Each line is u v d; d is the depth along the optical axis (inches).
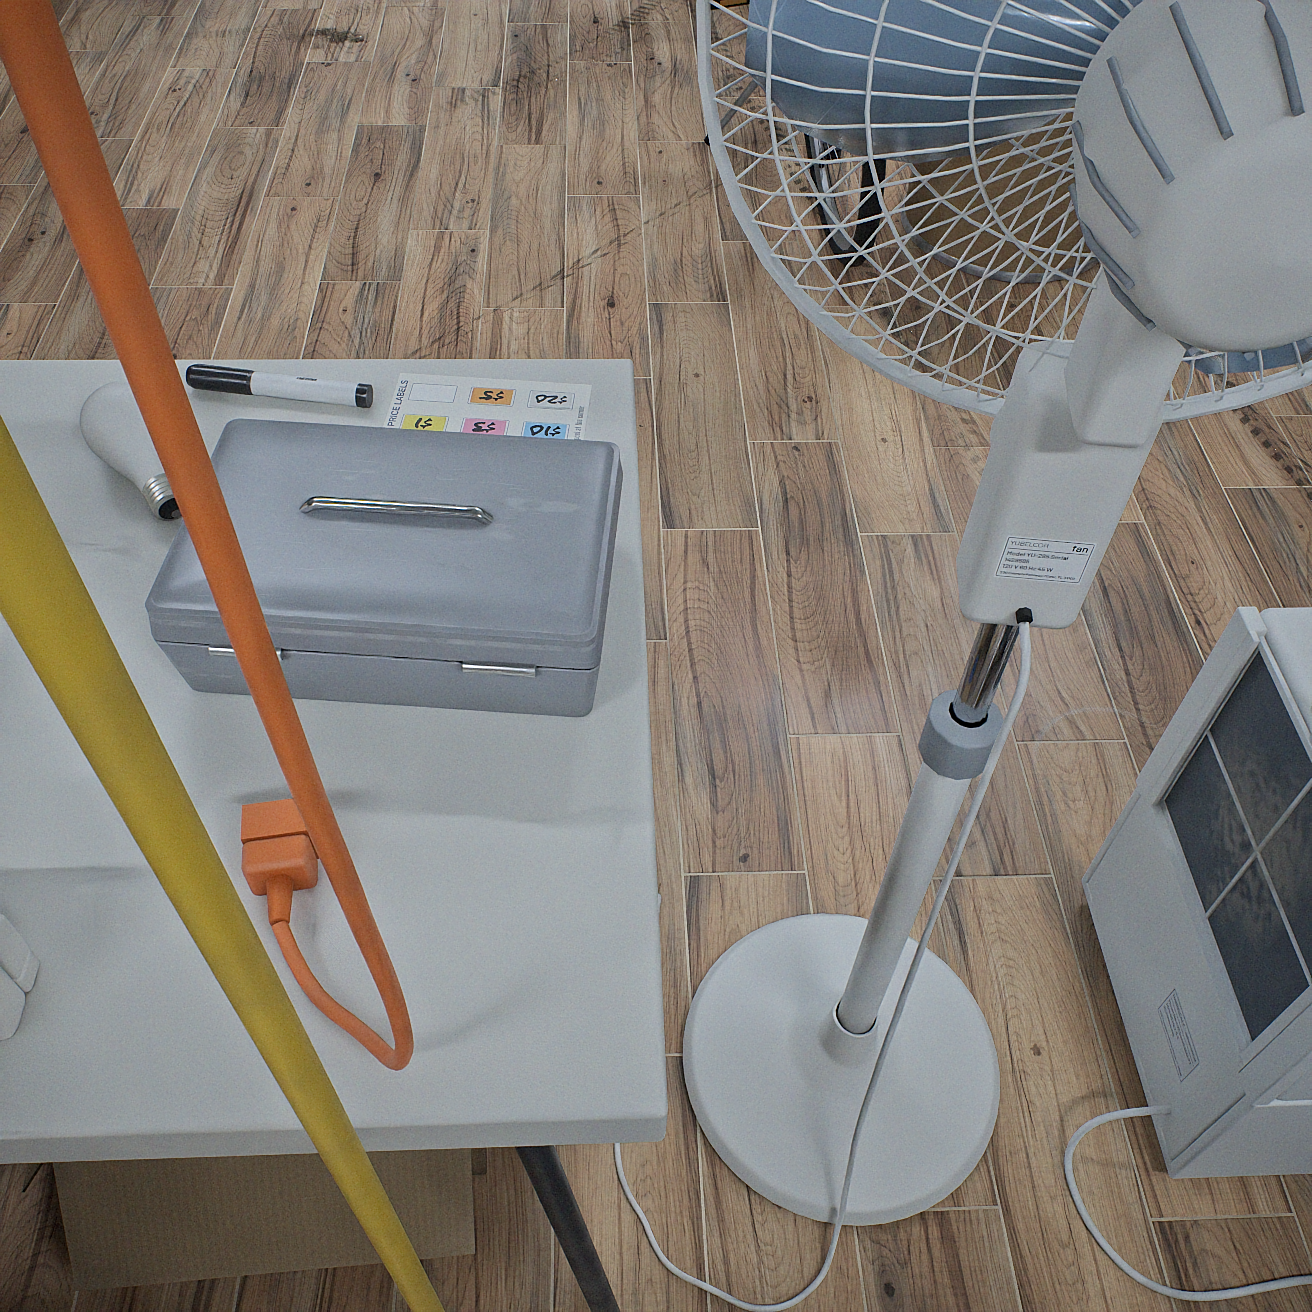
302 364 36.14
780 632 68.64
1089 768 63.24
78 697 5.23
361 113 105.65
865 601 70.37
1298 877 40.32
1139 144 17.12
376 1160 44.24
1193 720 46.41
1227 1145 46.11
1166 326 18.04
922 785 35.97
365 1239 44.76
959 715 33.25
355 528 27.20
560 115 106.47
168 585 25.95
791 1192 48.45
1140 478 77.96
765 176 100.82
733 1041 52.07
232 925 6.98
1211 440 80.61
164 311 86.36
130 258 7.06
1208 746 46.17
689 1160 49.99
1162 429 81.19
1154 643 68.94
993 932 57.04
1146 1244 48.43
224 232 93.07
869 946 43.73
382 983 16.97
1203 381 84.70
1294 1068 40.08
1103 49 18.97
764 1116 50.05
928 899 58.05
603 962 24.18
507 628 25.63
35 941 24.11
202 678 27.52
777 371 84.00
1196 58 16.57
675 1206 48.83
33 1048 22.73
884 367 27.08
